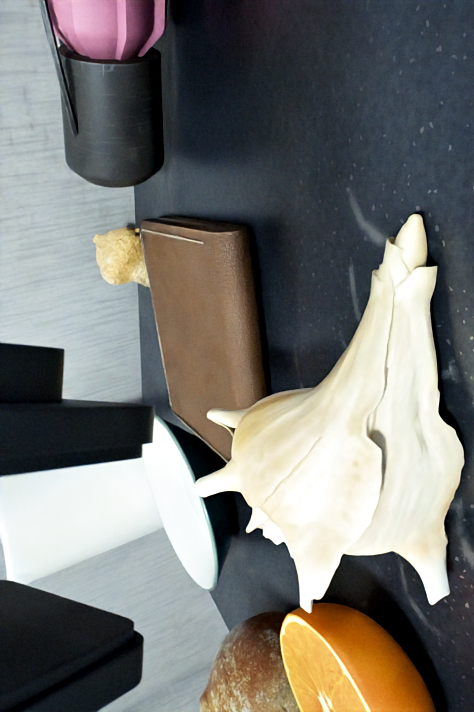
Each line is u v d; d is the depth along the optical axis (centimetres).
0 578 54.6
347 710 19.0
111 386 46.0
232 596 38.3
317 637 19.7
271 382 24.9
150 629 77.9
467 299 14.2
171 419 39.8
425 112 13.8
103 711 88.1
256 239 22.7
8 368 6.7
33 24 28.1
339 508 14.9
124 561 63.6
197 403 28.6
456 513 16.7
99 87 22.9
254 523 17.9
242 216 23.2
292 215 20.0
